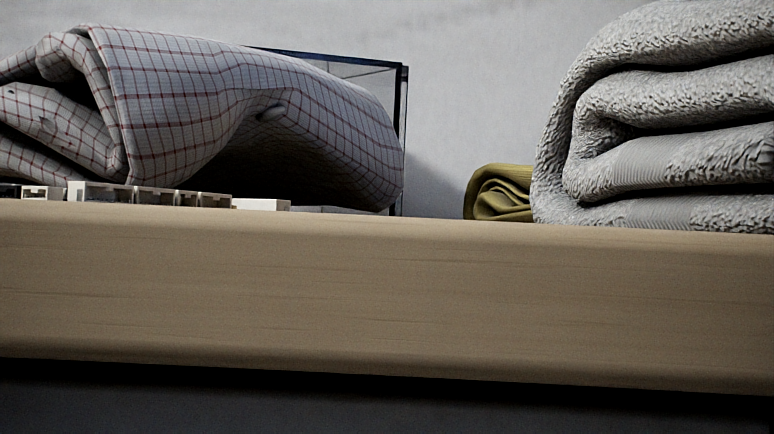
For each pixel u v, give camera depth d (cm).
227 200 38.0
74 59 44.8
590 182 43.1
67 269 28.0
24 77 46.3
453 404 29.5
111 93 44.7
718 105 37.1
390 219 28.1
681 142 38.7
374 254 27.9
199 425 29.5
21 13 81.3
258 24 80.9
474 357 27.8
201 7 81.1
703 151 36.7
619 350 27.7
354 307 27.8
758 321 27.6
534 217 47.3
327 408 29.5
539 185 47.7
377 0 80.8
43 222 28.1
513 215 70.3
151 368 77.6
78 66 44.9
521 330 27.7
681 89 38.9
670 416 29.3
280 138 54.9
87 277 28.0
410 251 27.8
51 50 45.0
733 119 37.6
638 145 40.8
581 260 27.7
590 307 27.7
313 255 27.9
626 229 28.1
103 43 44.8
